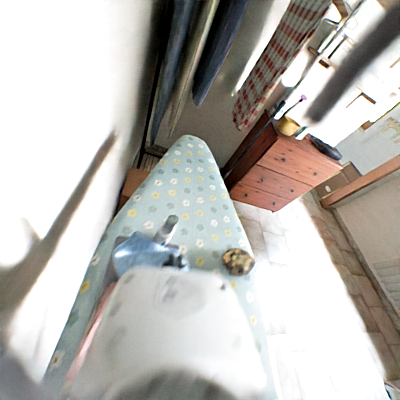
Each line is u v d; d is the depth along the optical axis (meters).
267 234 1.840
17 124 0.192
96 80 0.357
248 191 1.712
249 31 1.091
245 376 0.081
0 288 0.236
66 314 0.625
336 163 1.450
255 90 1.070
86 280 0.290
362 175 2.524
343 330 1.553
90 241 0.692
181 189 0.493
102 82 0.390
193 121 1.573
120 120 0.648
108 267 0.309
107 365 0.074
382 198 2.249
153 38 0.868
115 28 0.381
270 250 1.726
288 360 1.203
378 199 2.284
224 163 1.983
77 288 0.687
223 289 0.149
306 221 2.312
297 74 1.279
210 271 0.390
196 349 0.086
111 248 0.331
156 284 0.135
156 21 0.826
